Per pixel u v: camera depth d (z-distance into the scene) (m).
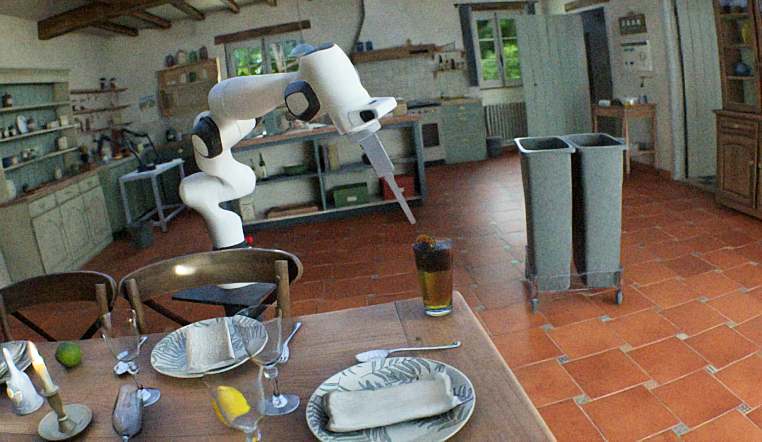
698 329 2.063
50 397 0.716
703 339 1.971
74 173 4.794
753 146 3.074
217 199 1.560
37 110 4.516
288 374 0.917
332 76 0.927
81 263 4.531
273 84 1.147
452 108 7.014
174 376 0.893
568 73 6.609
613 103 5.451
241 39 7.041
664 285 2.591
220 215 1.565
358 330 1.064
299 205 5.287
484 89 7.582
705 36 4.369
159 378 0.929
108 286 1.274
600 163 2.310
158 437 0.734
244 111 1.146
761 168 3.017
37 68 4.109
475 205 4.892
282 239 4.618
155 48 6.917
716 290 2.379
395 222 4.680
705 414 1.491
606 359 2.034
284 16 7.039
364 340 1.018
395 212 5.032
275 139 4.738
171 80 7.053
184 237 5.162
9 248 3.671
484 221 4.342
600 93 7.114
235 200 5.235
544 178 2.390
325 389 0.821
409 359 0.880
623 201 4.335
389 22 6.908
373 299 3.080
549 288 2.556
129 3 4.602
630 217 3.864
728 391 1.564
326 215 5.051
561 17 6.403
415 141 4.892
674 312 2.277
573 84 6.653
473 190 5.518
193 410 0.814
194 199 1.526
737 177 3.336
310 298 3.212
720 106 4.565
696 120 4.613
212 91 1.203
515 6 7.332
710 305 2.244
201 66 7.059
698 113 4.593
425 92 7.528
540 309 2.622
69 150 4.883
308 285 3.435
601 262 2.458
